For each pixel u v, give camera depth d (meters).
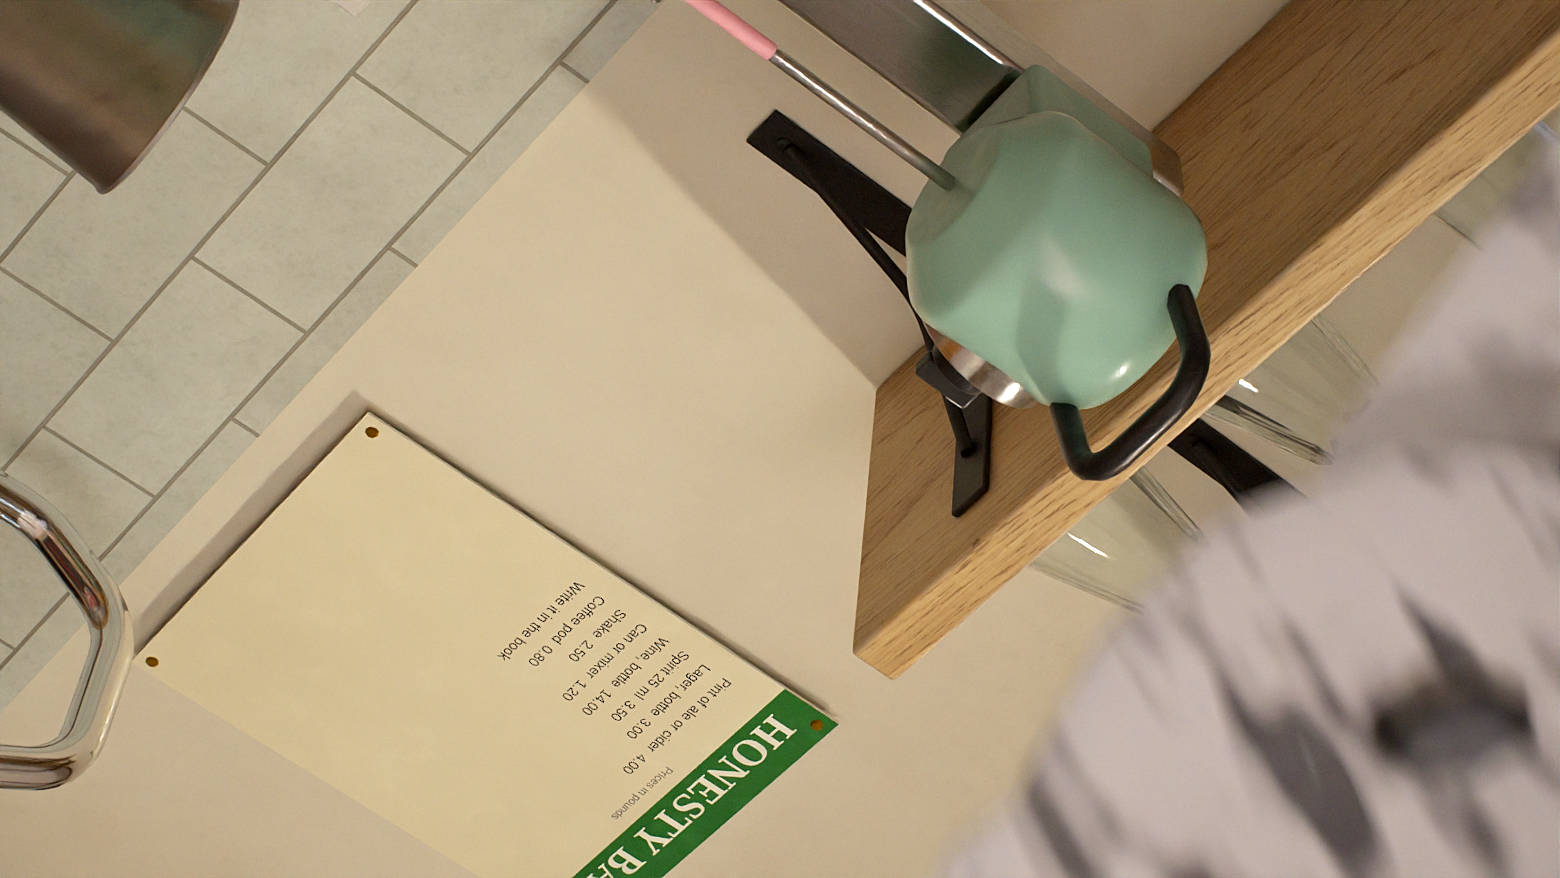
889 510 1.792
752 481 1.949
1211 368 1.611
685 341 1.896
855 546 1.971
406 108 1.811
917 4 1.522
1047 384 1.463
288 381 1.922
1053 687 2.022
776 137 1.808
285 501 1.970
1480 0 1.569
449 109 1.810
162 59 1.420
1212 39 1.760
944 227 1.442
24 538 2.004
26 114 1.434
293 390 1.926
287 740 2.078
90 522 1.993
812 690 2.037
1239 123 1.708
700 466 1.946
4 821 2.150
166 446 1.956
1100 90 1.783
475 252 1.871
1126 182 1.446
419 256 1.866
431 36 1.784
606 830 2.102
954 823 2.091
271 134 1.827
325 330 1.900
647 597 1.992
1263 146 1.670
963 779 2.070
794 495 1.953
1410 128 1.554
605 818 2.096
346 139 1.825
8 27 1.408
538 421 1.936
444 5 1.773
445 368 1.919
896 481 1.806
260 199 1.852
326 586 2.005
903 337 1.883
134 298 1.897
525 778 2.082
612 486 1.959
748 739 2.050
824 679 2.032
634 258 1.866
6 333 1.917
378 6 1.776
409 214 1.850
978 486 1.707
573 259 1.869
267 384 1.925
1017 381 1.473
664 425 1.931
